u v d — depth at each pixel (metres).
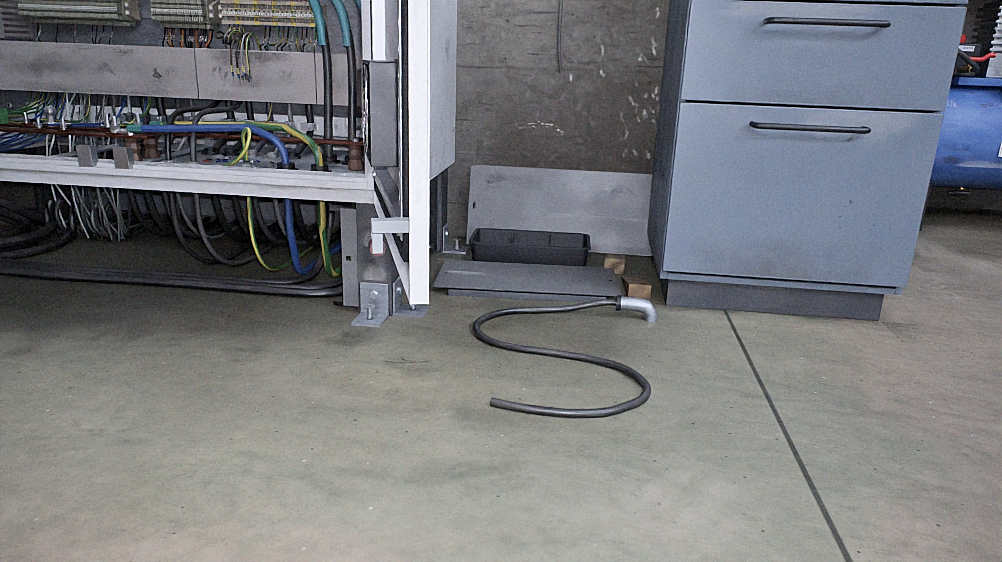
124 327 1.176
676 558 0.682
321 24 1.415
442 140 1.523
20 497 0.735
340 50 1.563
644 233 1.699
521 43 1.666
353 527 0.709
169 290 1.357
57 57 1.541
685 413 0.962
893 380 1.087
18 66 1.558
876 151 1.210
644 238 1.700
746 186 1.253
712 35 1.187
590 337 1.208
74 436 0.851
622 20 1.625
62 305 1.261
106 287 1.360
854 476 0.829
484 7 1.652
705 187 1.262
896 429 0.941
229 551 0.669
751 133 1.225
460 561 0.667
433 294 1.390
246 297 1.335
